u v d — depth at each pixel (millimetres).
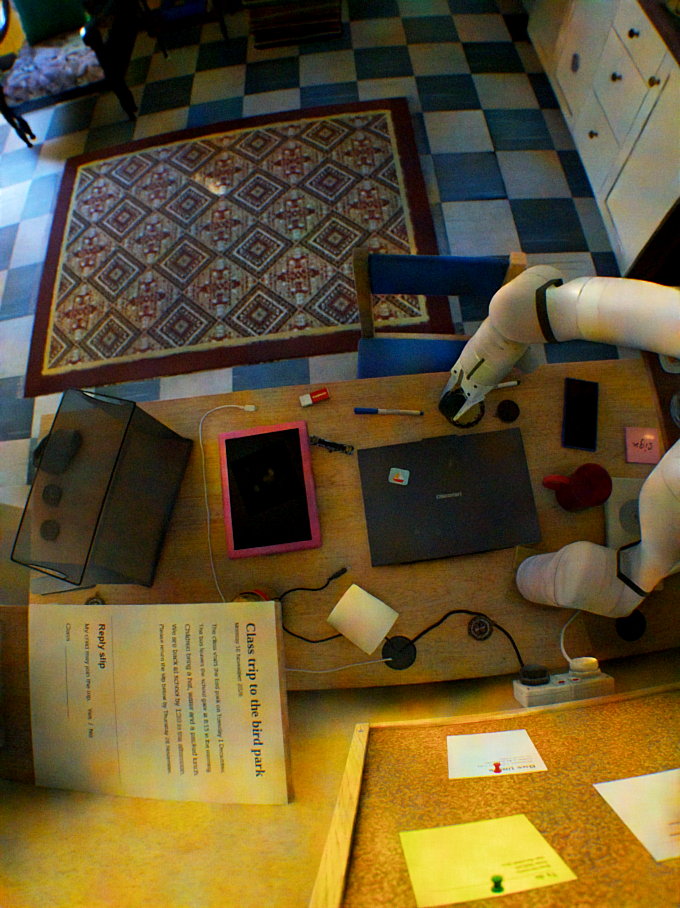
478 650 902
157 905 268
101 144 2321
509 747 520
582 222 1988
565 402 1005
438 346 1390
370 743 590
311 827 392
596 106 1744
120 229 2139
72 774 459
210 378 1906
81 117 2405
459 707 762
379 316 1921
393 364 1384
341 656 917
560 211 2008
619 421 996
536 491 972
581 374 1028
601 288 467
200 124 2291
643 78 1380
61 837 350
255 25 2245
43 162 2332
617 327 454
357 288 1167
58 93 2114
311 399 1040
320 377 1875
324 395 1041
